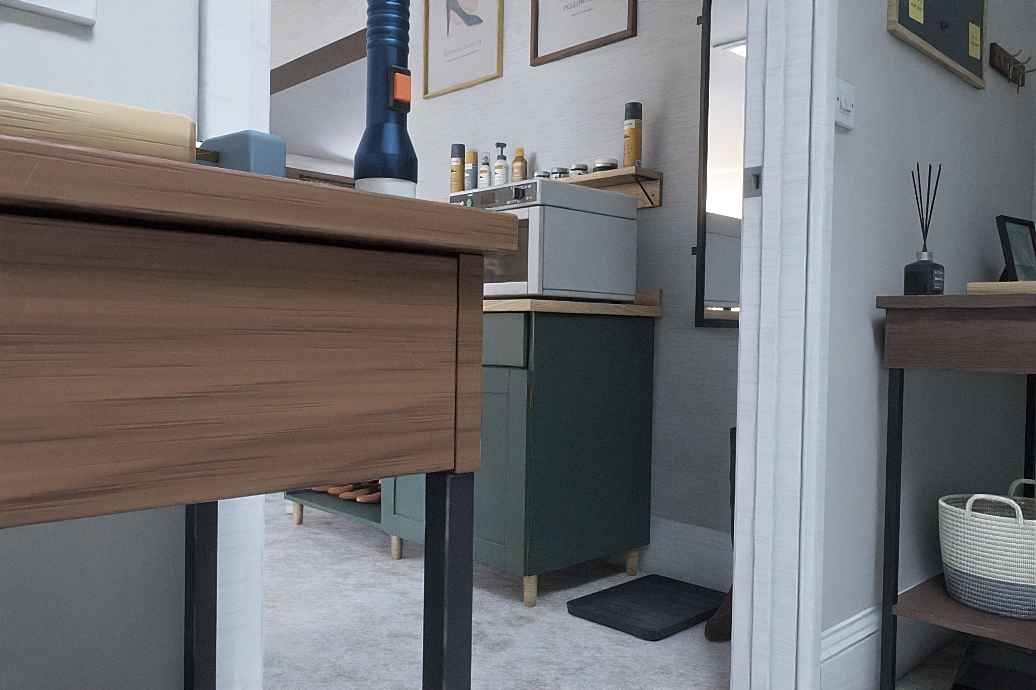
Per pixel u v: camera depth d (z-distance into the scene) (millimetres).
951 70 1904
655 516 2499
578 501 2247
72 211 306
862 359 1632
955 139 1951
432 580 445
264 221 343
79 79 641
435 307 422
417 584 2344
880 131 1660
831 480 1553
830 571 1561
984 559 1572
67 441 305
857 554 1641
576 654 1854
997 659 1819
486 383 2210
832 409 1548
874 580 1701
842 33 1533
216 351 343
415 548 2730
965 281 2025
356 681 1691
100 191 299
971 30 1967
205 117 694
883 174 1676
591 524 2287
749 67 1532
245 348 351
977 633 1511
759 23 1517
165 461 329
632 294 2394
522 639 1939
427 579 448
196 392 337
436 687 442
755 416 1524
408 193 447
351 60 4048
